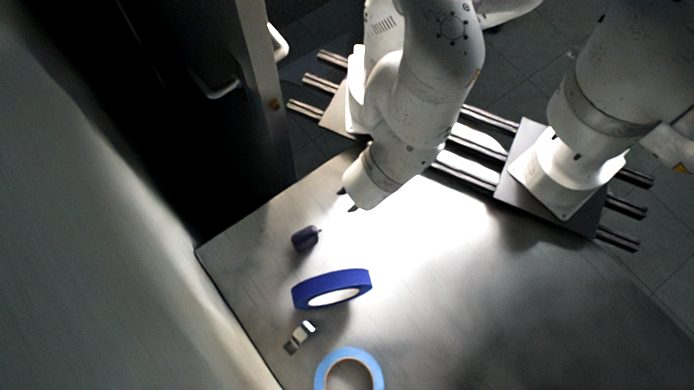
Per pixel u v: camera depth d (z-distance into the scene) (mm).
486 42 2154
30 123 313
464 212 867
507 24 2196
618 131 357
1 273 148
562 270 827
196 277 639
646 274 1742
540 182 815
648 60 297
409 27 461
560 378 758
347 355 751
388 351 771
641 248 1781
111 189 448
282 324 786
